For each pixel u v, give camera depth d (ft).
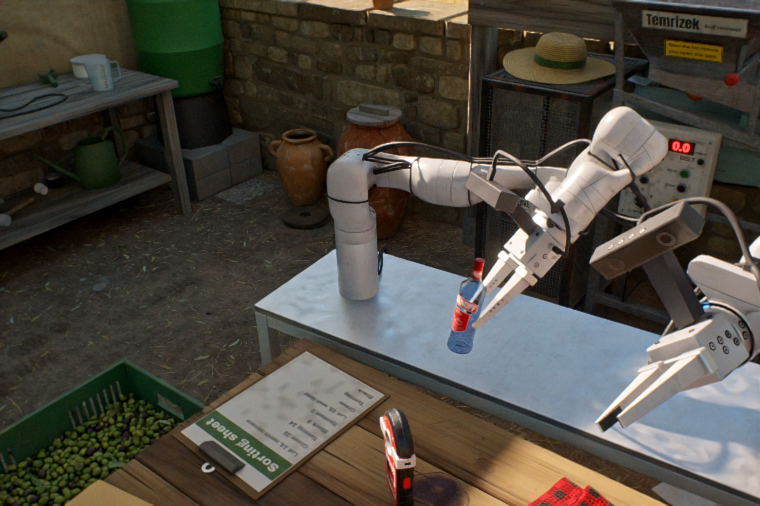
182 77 12.959
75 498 3.320
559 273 9.098
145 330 9.924
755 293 2.250
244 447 3.946
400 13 11.434
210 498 3.658
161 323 10.063
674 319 2.373
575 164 3.877
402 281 5.484
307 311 5.156
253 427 4.083
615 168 3.665
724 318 2.288
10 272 11.440
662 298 2.389
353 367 4.562
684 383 2.103
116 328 9.990
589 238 8.984
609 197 3.455
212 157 13.549
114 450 5.627
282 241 12.129
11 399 8.724
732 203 9.346
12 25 11.759
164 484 3.749
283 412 4.186
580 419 4.111
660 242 2.302
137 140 14.168
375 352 4.728
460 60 11.046
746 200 9.285
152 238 12.337
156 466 3.860
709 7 6.659
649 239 2.321
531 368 4.526
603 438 3.981
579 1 8.980
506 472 3.760
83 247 12.118
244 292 10.730
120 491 3.370
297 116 13.672
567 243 3.279
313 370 4.521
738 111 7.606
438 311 5.113
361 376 4.481
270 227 12.595
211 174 13.663
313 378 4.451
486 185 3.347
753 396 4.244
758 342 2.317
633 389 2.188
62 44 12.517
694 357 2.142
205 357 9.347
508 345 4.742
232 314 10.220
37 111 10.743
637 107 7.807
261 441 3.983
